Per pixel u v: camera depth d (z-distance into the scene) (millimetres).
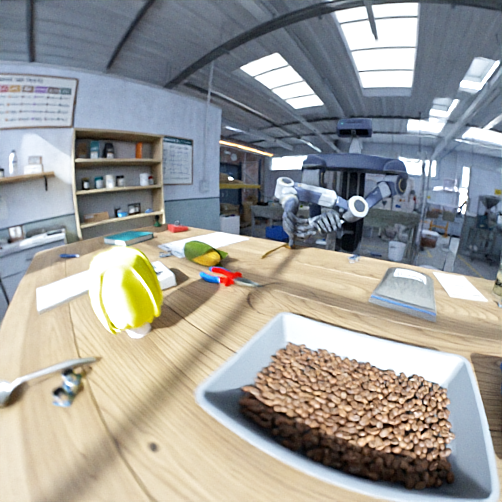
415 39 1763
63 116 801
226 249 599
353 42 2200
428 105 3437
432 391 138
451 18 973
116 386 122
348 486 62
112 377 129
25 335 110
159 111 1759
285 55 2443
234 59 2454
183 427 109
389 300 318
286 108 3580
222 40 1923
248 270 447
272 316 282
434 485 62
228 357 197
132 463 65
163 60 2048
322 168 906
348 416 125
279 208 3166
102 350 156
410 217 2312
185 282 363
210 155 2720
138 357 166
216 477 77
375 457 91
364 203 729
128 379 135
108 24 815
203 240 692
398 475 73
